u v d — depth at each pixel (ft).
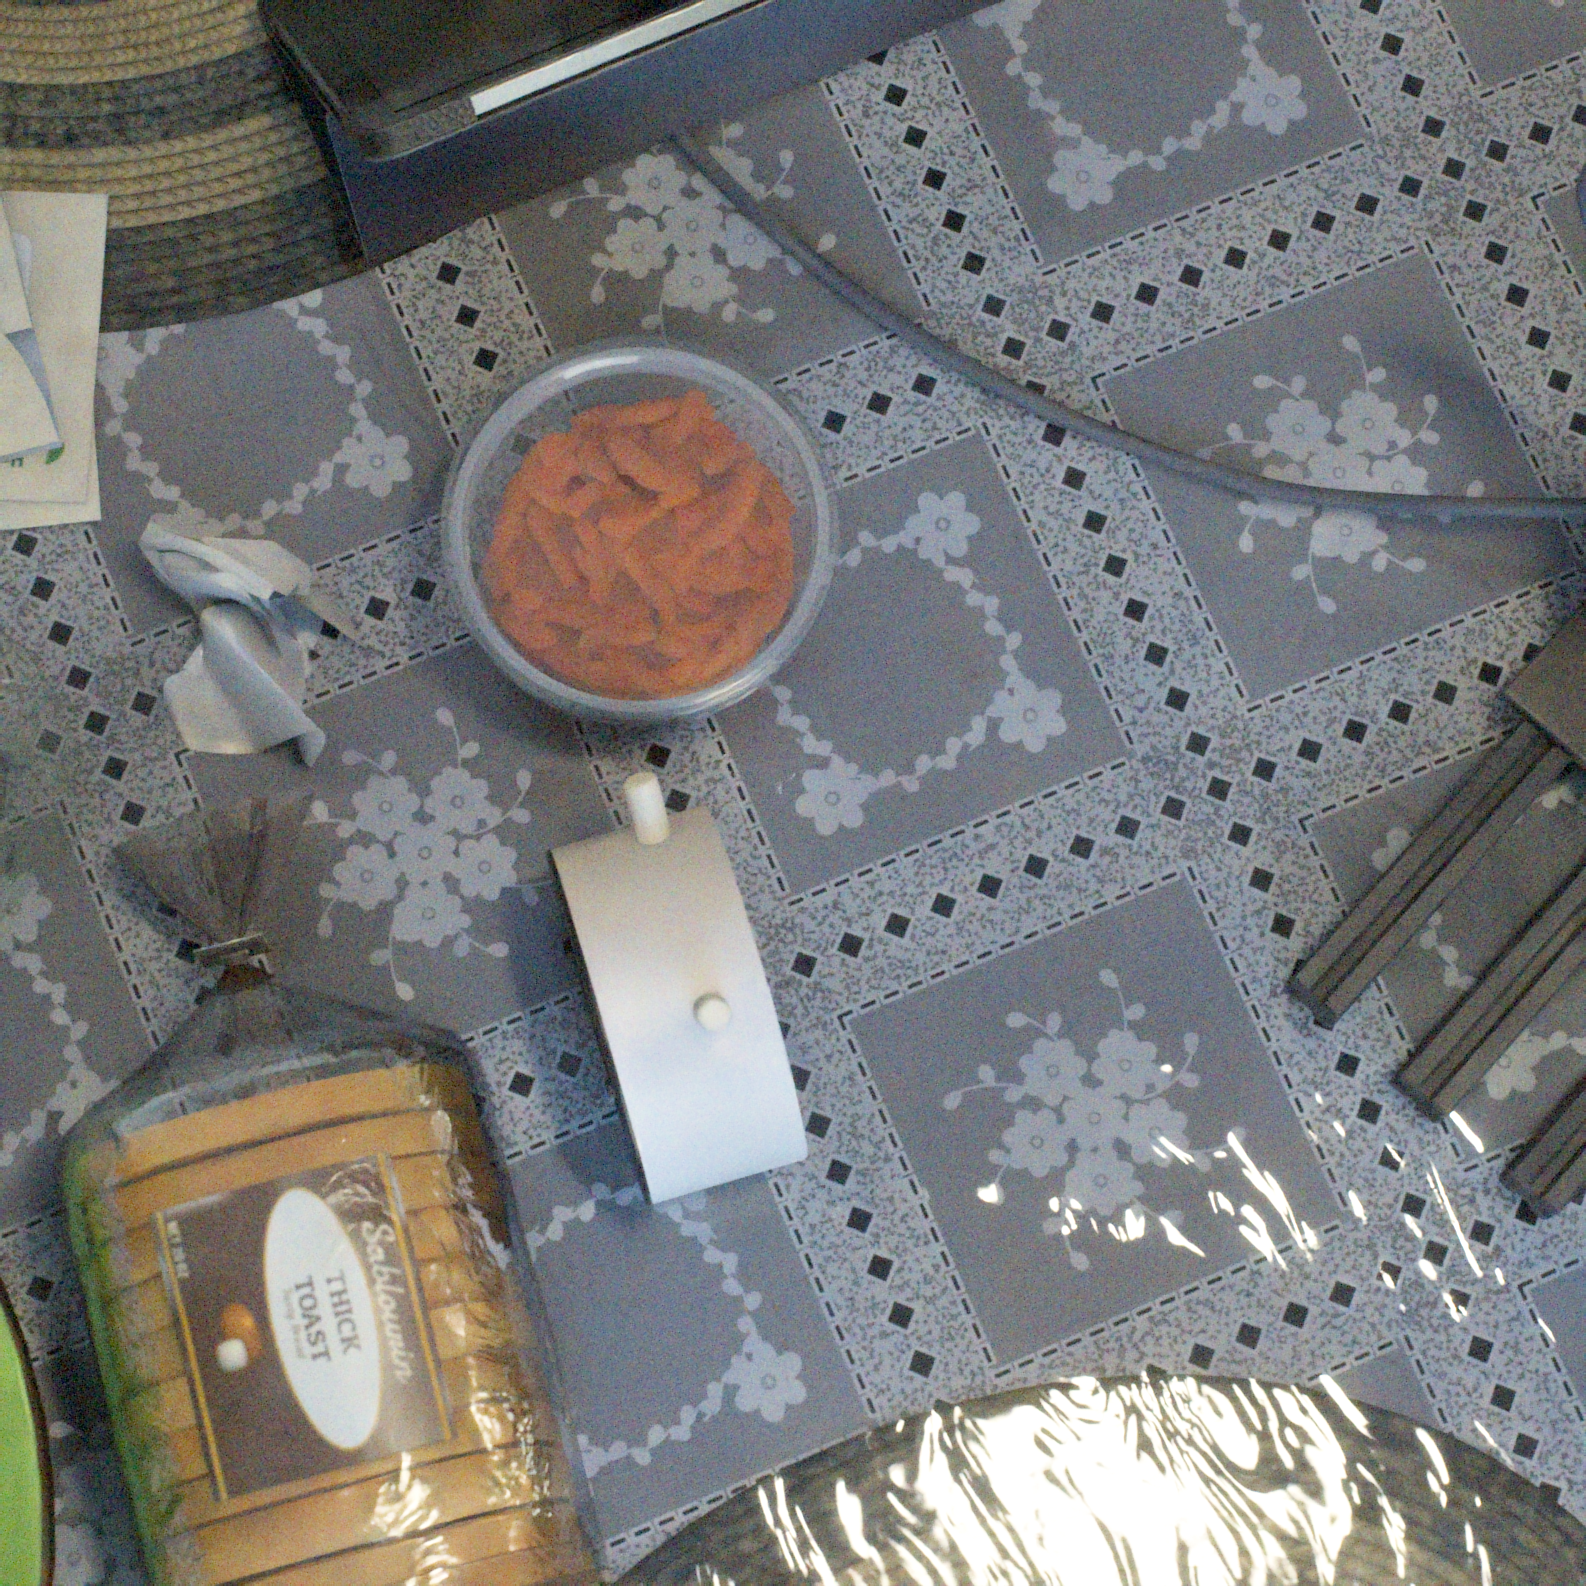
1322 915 3.904
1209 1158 3.845
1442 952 3.897
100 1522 3.746
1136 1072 3.864
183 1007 3.863
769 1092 3.542
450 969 3.876
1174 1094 3.859
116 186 4.049
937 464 4.006
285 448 3.998
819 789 3.925
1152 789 3.930
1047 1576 3.738
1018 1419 3.772
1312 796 3.932
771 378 4.025
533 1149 3.836
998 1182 3.836
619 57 3.572
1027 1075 3.861
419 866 3.900
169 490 3.986
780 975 3.880
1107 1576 3.739
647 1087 3.514
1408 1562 3.747
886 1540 3.743
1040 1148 3.845
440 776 3.921
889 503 3.995
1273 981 3.887
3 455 3.970
